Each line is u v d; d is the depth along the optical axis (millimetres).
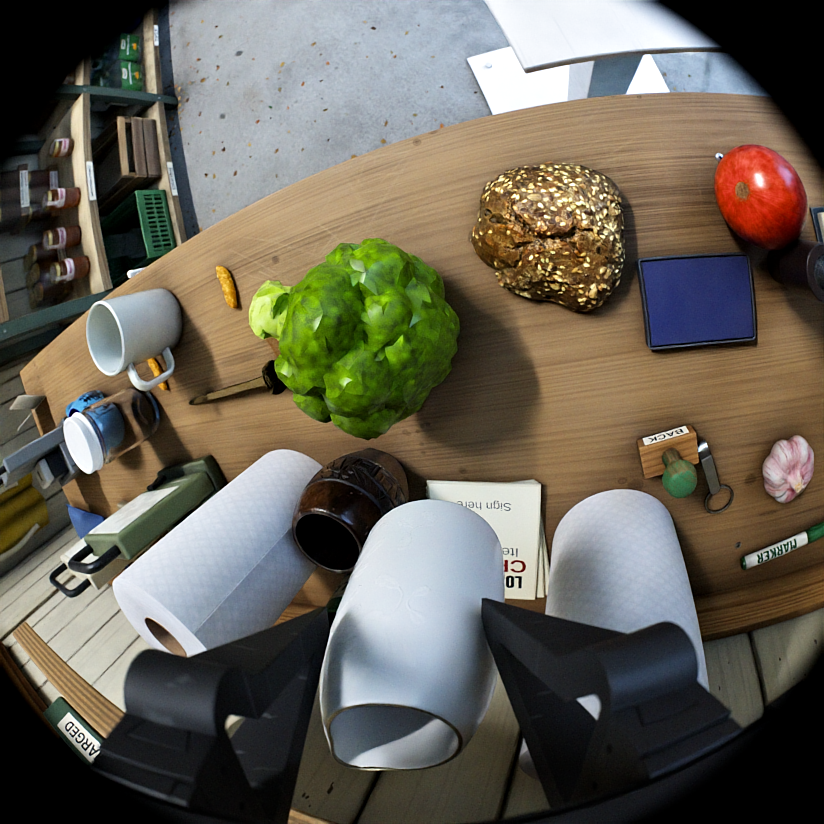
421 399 294
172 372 422
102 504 675
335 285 228
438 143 291
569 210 248
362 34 957
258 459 468
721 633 300
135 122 1048
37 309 1054
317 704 388
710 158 223
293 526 331
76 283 1041
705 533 334
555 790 63
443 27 888
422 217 319
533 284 292
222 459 490
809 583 278
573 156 264
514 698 94
